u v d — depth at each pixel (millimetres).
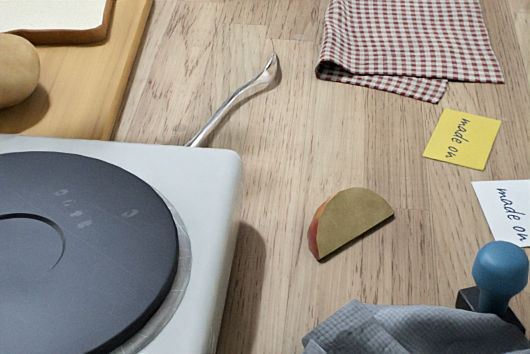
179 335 460
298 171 662
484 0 884
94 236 502
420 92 748
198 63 783
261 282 571
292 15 854
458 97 744
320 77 763
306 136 698
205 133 684
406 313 495
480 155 680
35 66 688
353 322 451
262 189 645
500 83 762
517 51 805
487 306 523
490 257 505
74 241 499
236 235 579
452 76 765
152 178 562
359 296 562
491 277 502
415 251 595
